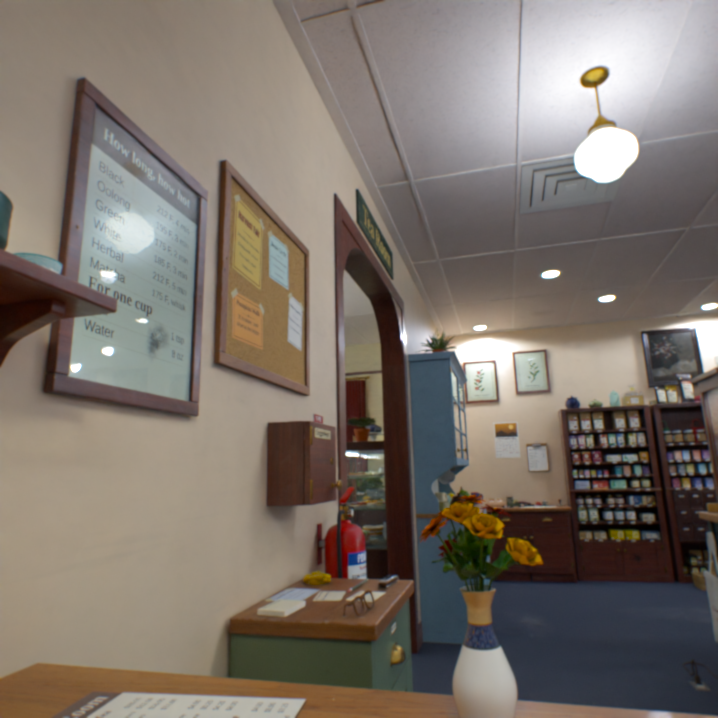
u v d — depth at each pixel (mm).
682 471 5433
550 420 6118
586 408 5752
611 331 6143
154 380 1045
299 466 1497
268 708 560
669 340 5934
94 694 609
